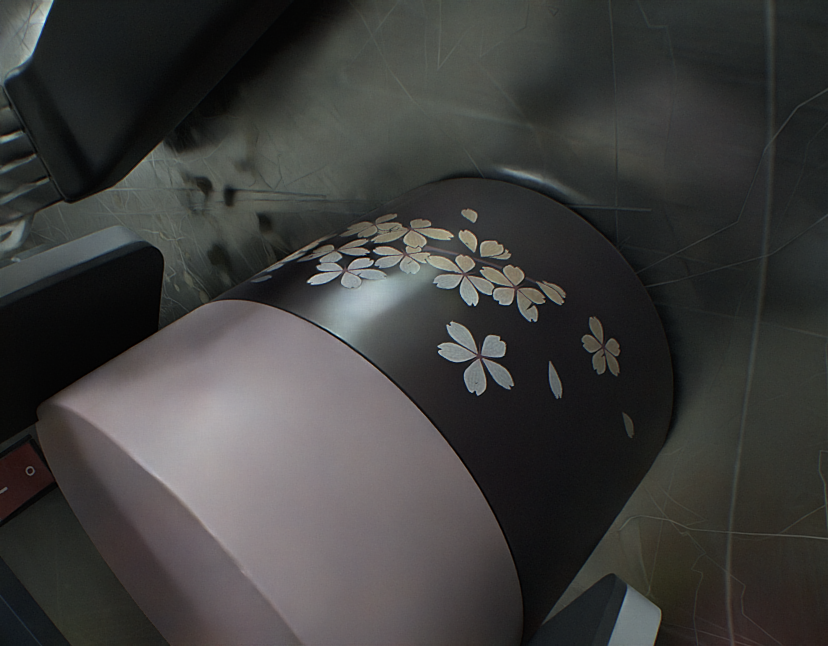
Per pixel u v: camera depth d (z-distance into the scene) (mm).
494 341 75
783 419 89
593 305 84
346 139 120
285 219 148
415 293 76
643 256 91
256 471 60
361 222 96
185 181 166
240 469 60
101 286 78
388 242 85
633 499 122
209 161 155
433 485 65
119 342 89
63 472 93
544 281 82
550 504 75
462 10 87
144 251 81
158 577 86
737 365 90
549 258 85
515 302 79
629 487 95
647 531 124
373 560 60
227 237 170
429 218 90
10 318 68
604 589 66
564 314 81
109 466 68
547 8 78
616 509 94
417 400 68
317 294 77
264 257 164
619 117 81
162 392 66
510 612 73
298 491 60
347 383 67
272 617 57
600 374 82
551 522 76
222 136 145
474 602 68
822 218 69
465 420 69
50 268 72
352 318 73
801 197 69
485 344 74
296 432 63
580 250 88
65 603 282
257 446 61
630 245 92
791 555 101
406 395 68
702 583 121
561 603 160
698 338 93
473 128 99
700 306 89
